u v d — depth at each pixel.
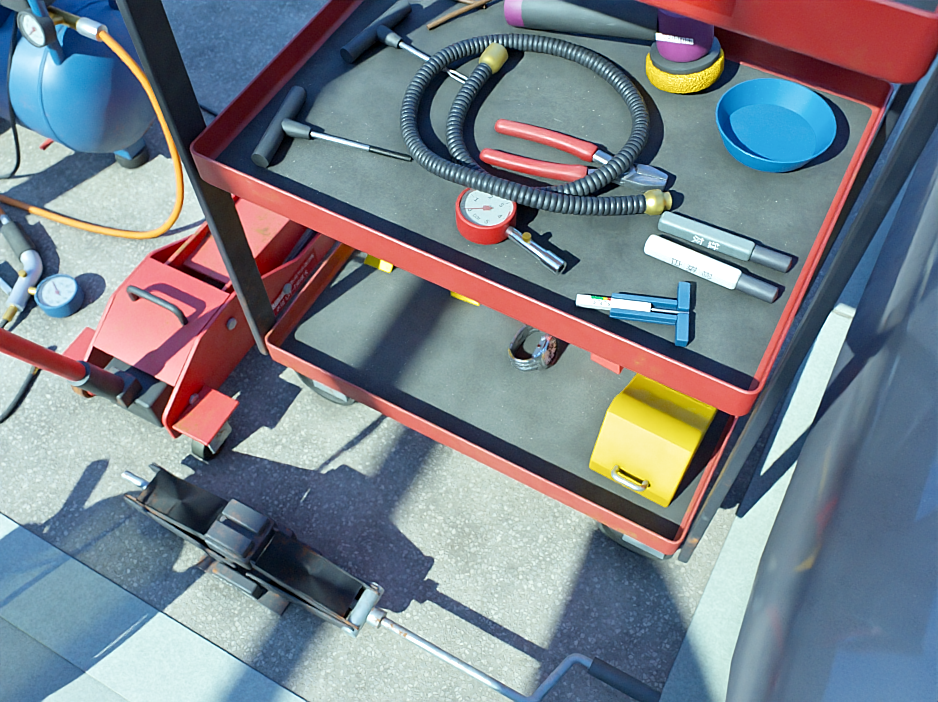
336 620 1.025
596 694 1.038
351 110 0.895
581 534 1.139
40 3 1.149
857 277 1.336
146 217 1.429
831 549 0.852
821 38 0.430
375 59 0.934
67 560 1.132
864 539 0.844
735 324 0.753
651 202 0.797
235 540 1.020
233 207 0.945
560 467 1.047
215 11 1.690
